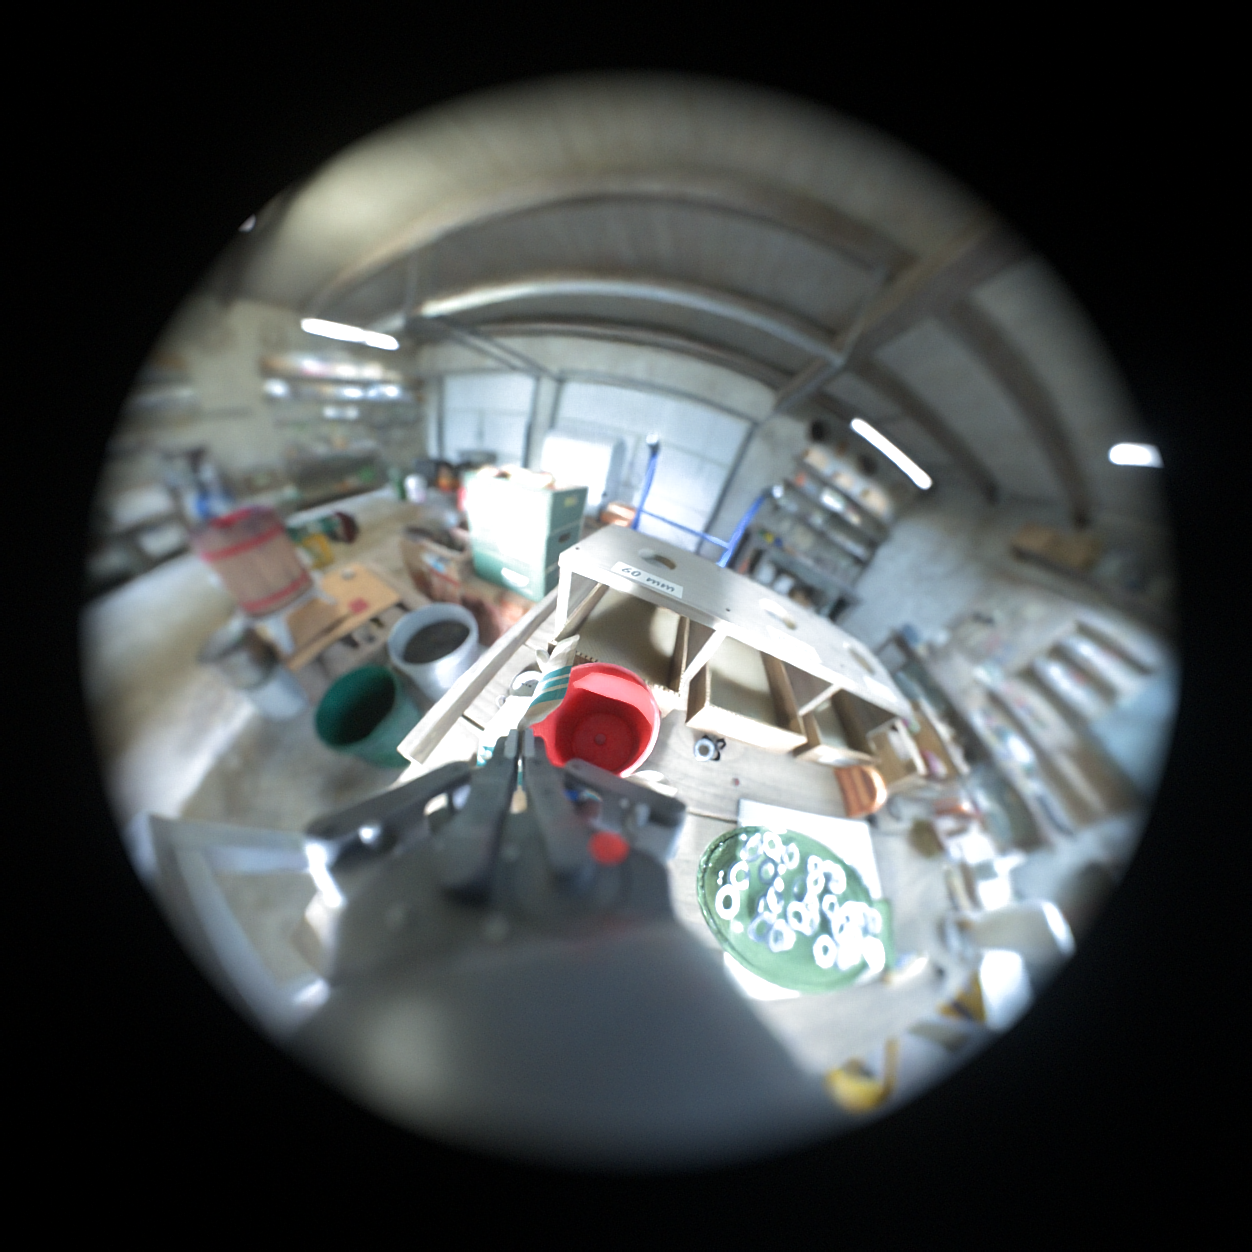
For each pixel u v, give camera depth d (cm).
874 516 205.1
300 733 42.9
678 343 150.6
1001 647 65.9
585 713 24.5
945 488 123.1
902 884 12.5
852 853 17.1
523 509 65.9
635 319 138.0
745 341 124.9
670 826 6.3
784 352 116.4
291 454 104.8
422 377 193.9
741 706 32.2
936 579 135.2
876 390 84.0
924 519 153.0
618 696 22.5
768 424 195.0
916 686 106.3
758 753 28.2
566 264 72.1
